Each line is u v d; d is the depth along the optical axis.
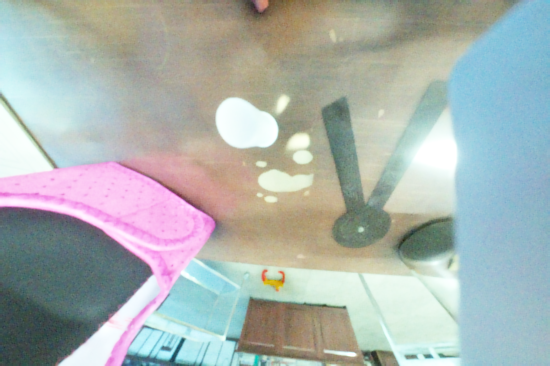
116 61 0.095
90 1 0.080
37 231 0.090
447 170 0.120
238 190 0.149
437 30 0.076
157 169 0.143
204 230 0.156
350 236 0.175
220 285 1.710
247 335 1.869
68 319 0.076
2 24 0.088
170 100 0.107
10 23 0.087
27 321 0.068
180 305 3.040
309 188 0.141
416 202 0.140
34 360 0.064
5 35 0.091
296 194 0.146
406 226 0.159
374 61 0.086
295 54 0.087
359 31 0.079
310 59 0.088
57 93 0.109
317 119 0.107
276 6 0.076
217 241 0.202
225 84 0.099
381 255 0.191
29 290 0.074
